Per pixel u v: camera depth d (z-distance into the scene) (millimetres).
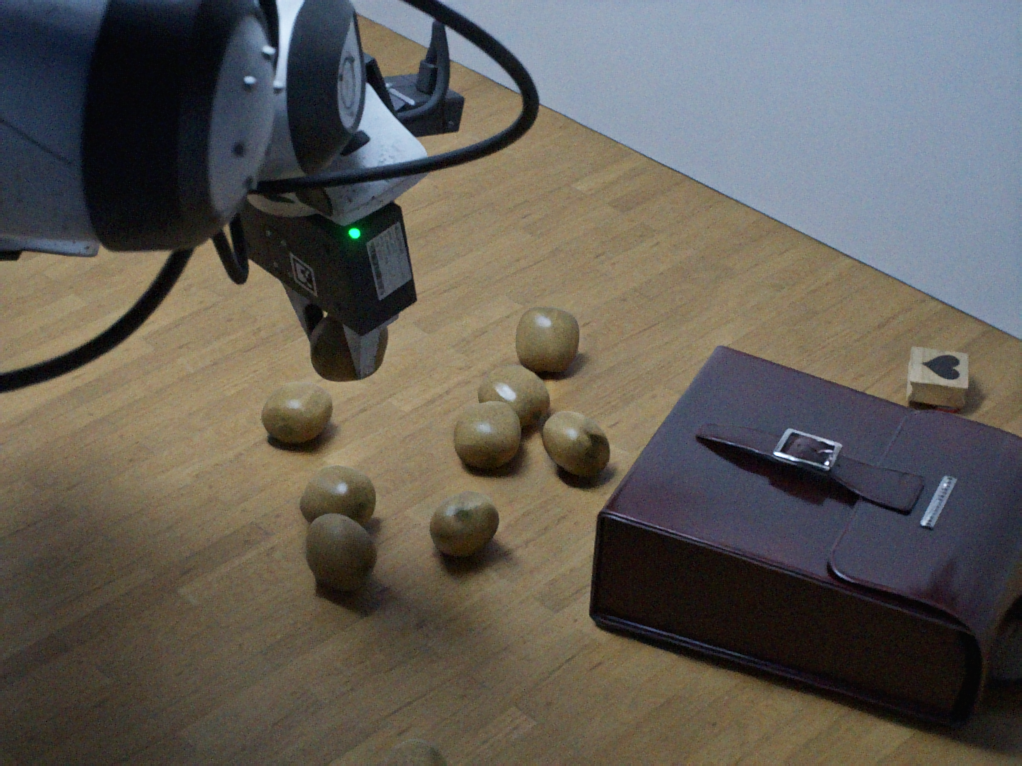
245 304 1753
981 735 1393
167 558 1499
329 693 1399
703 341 1737
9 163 738
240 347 1705
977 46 1677
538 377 1630
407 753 1292
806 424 1491
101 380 1662
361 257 1285
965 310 1784
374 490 1518
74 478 1566
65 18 730
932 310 1787
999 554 1394
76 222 757
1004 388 1702
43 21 729
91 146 729
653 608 1437
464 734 1375
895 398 1685
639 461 1448
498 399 1612
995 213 1725
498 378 1620
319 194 1236
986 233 1739
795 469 1450
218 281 1779
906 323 1770
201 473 1576
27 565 1488
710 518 1405
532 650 1439
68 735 1361
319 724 1377
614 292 1789
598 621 1455
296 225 1305
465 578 1495
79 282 1769
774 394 1516
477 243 1841
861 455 1468
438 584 1489
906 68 1731
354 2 2173
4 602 1457
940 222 1767
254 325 1730
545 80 2025
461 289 1784
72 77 728
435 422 1637
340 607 1466
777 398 1513
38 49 728
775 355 1726
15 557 1494
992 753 1381
